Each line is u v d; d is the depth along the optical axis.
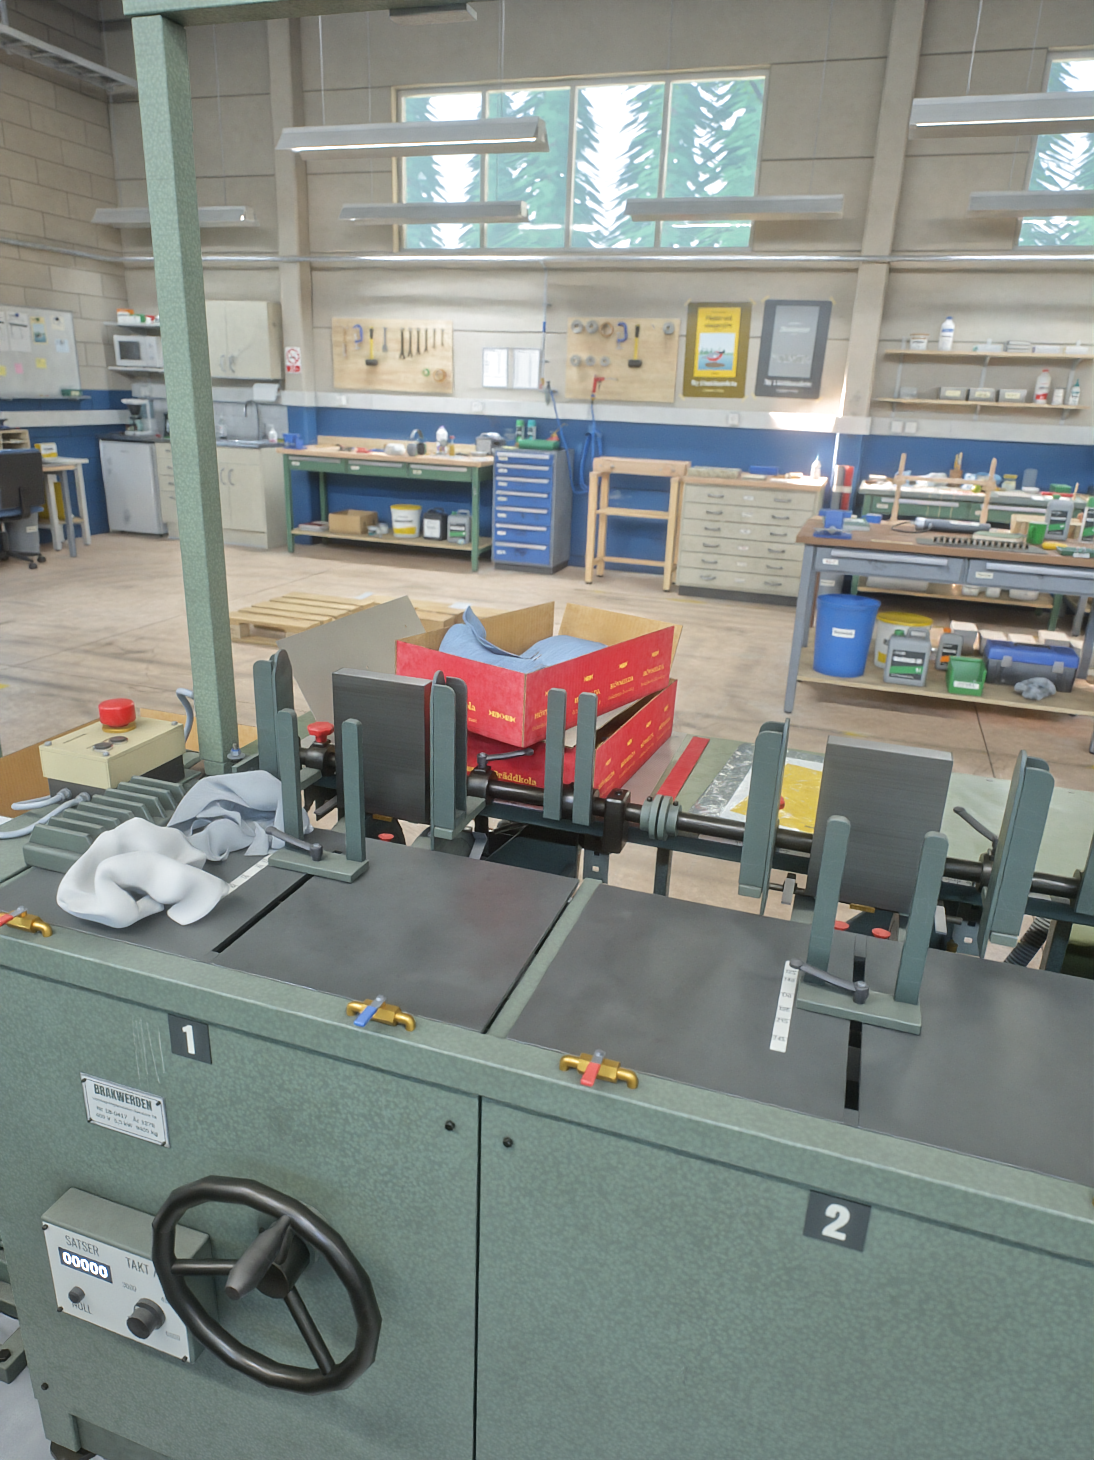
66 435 8.558
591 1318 0.946
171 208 1.234
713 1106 0.835
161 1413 1.250
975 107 4.240
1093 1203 0.747
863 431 7.117
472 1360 1.022
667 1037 0.921
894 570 4.381
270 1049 0.974
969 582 4.295
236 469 8.525
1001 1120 0.832
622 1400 0.968
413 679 1.298
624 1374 0.955
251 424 8.979
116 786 1.349
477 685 1.343
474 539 7.908
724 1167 0.837
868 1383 0.860
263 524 8.611
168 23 1.174
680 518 7.625
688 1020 0.948
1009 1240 0.769
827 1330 0.856
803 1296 0.853
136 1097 1.063
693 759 1.614
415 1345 1.044
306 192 8.110
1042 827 1.003
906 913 1.155
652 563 7.815
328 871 1.183
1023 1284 0.777
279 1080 0.984
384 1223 1.000
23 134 7.725
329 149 5.388
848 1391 0.870
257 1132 1.019
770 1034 0.932
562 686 1.362
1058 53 6.334
